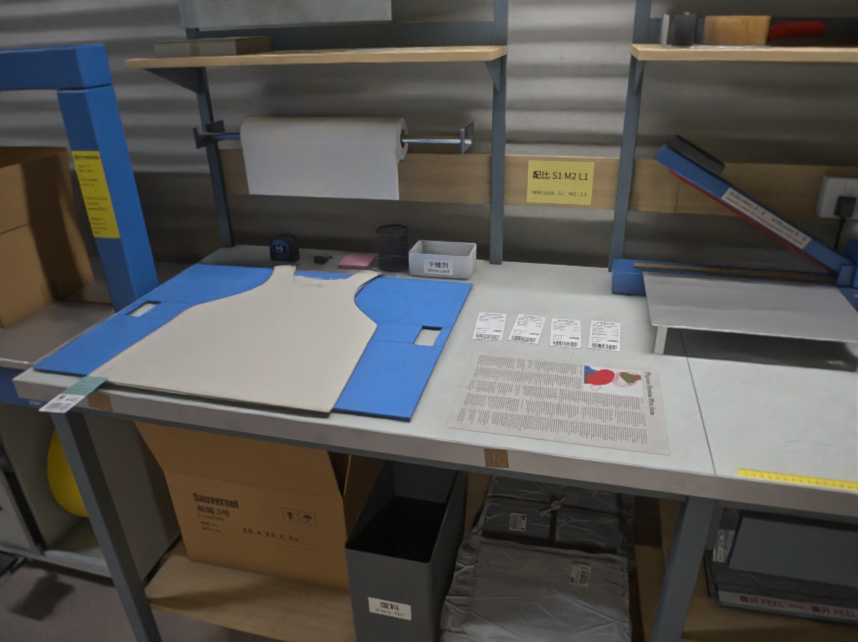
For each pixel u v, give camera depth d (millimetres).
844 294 1227
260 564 1493
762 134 1341
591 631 1219
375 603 1245
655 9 1298
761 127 1339
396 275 1489
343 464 1750
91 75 1262
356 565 1207
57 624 1587
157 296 1389
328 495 1324
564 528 1532
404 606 1226
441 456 918
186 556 1566
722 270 1304
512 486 1677
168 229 1851
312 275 1477
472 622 1251
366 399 987
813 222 1404
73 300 1592
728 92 1325
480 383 1039
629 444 879
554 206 1452
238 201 1753
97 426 1397
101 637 1552
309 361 1095
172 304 1346
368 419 955
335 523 1364
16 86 1289
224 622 1390
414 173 1502
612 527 1533
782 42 1176
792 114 1319
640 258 1533
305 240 1754
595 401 980
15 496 1866
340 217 1696
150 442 1347
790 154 1355
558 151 1478
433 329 1225
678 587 958
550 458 870
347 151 1351
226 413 990
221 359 1110
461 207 1601
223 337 1188
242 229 1786
